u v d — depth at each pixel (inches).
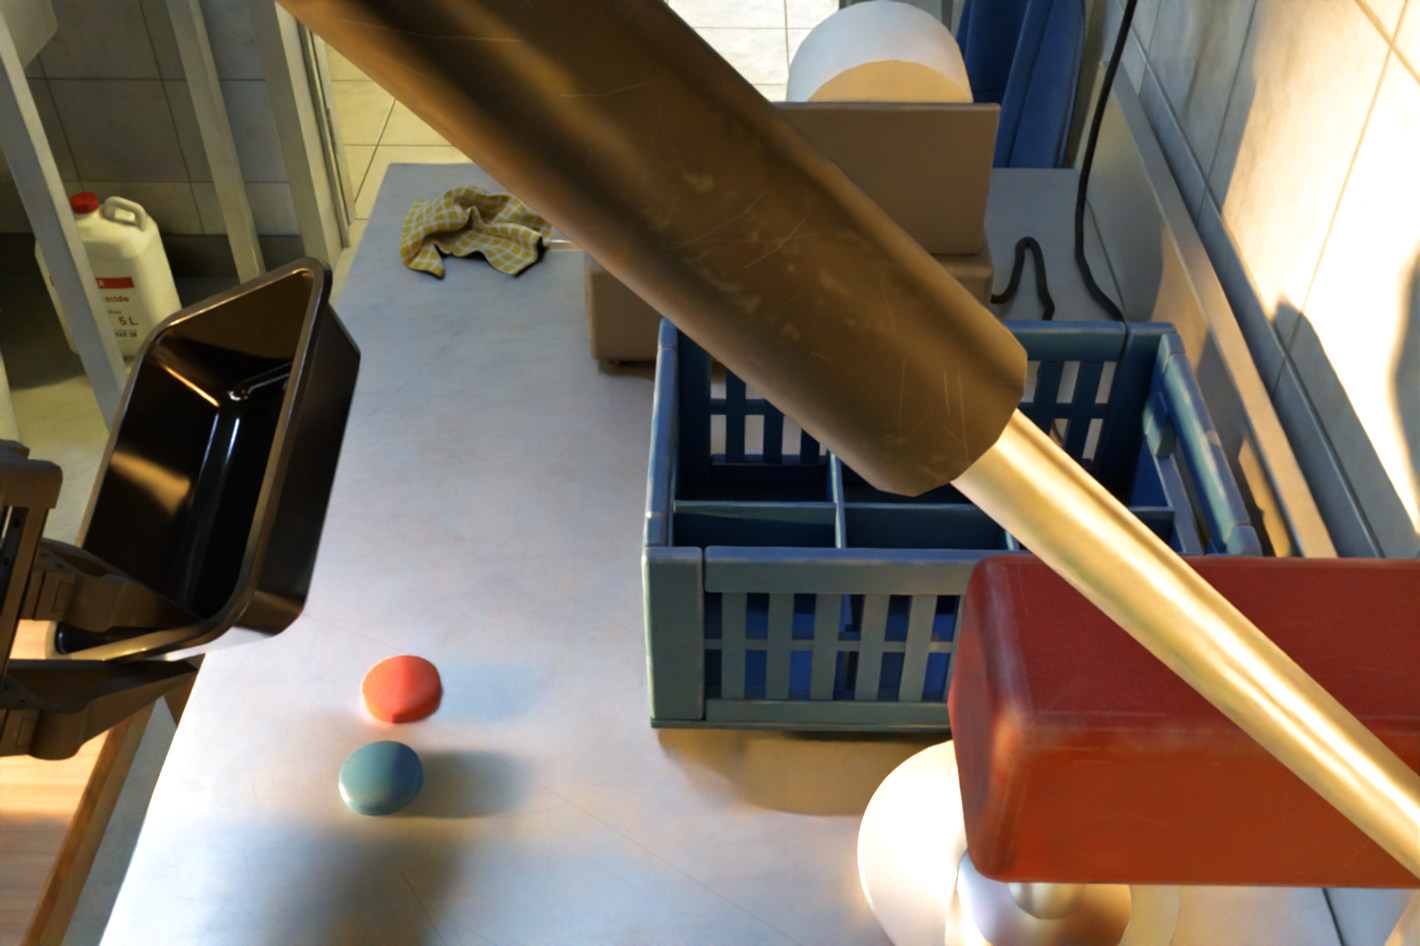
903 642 28.26
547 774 29.66
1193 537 30.56
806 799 29.19
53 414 94.07
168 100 96.95
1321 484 31.85
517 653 32.14
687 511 31.13
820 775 29.64
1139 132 42.11
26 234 103.98
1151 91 45.22
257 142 98.97
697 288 6.46
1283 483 30.56
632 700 31.13
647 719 30.74
